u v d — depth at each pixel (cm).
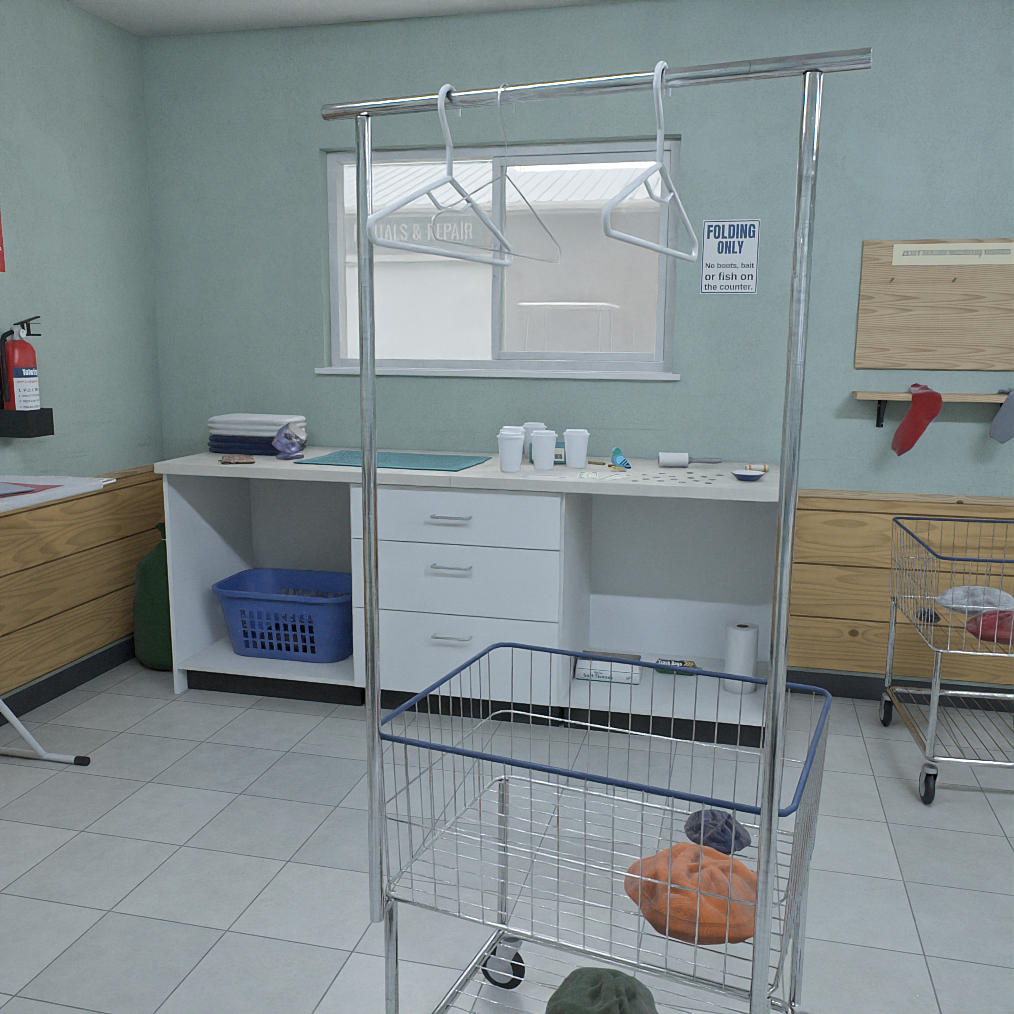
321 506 403.4
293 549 409.8
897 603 323.2
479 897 234.3
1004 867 249.7
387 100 127.4
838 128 334.6
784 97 337.1
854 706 357.9
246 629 367.4
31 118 334.2
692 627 374.2
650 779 297.5
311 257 388.4
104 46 369.2
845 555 357.6
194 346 407.4
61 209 350.7
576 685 343.7
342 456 364.7
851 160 335.3
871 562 355.8
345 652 367.8
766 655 369.2
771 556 362.5
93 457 374.6
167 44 387.8
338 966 208.4
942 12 321.4
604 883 240.7
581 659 359.7
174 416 415.2
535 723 338.6
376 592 141.1
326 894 235.1
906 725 306.0
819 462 354.8
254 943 216.1
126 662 399.5
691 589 371.8
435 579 329.9
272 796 284.7
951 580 350.2
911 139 329.8
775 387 354.0
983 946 217.2
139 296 397.7
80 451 367.1
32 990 200.2
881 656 360.7
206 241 398.1
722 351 356.4
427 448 390.2
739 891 143.7
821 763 161.6
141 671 389.0
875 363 343.2
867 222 337.4
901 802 284.1
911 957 213.1
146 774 298.3
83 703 355.0
